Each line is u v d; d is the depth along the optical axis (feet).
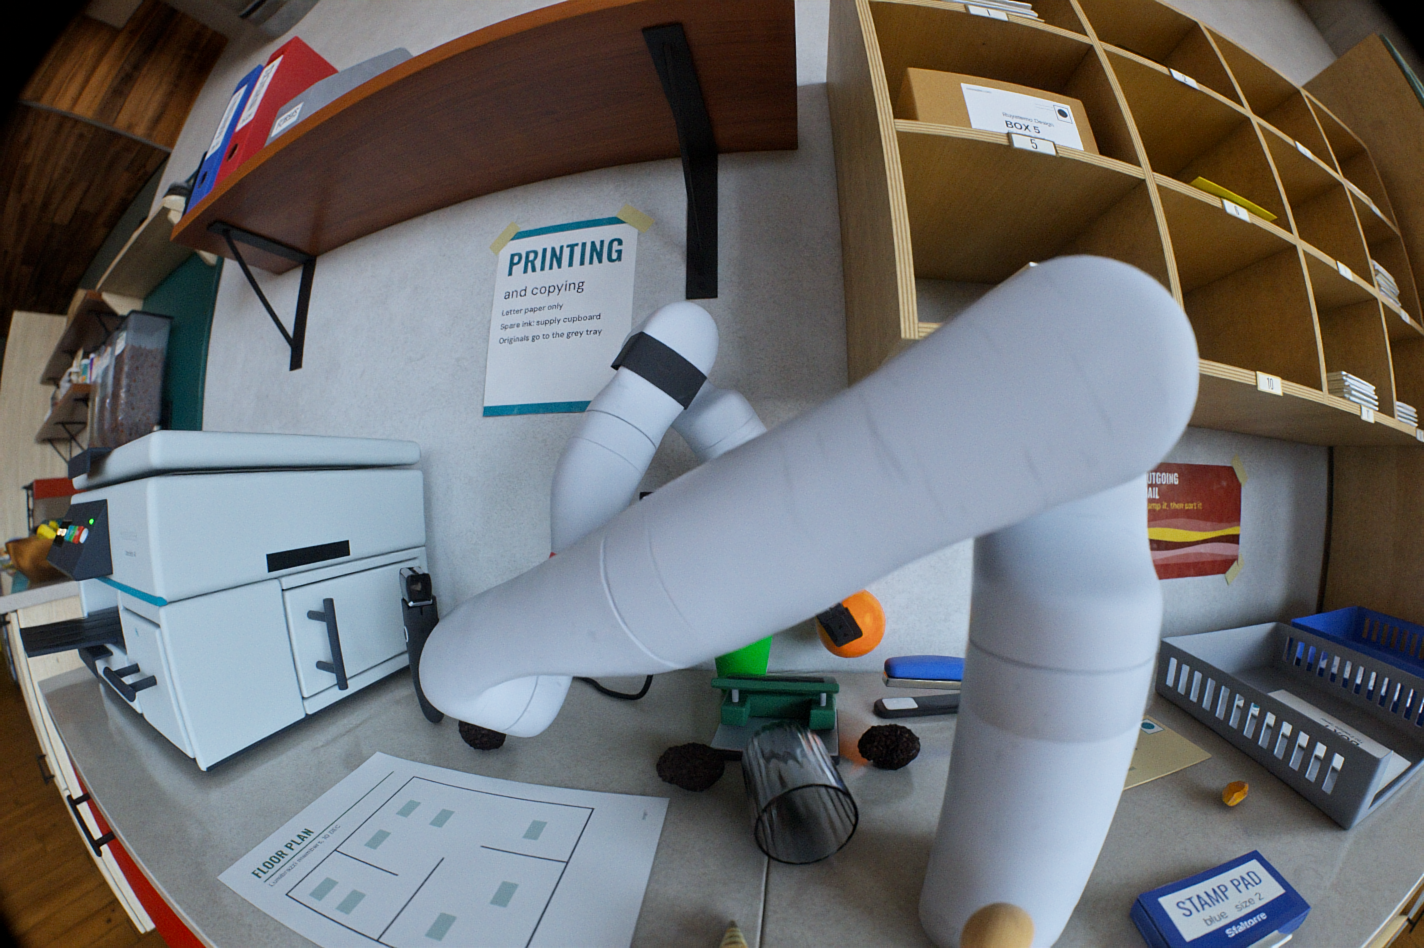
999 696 0.597
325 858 0.716
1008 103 0.942
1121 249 1.053
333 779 1.016
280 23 1.976
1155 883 0.615
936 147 0.974
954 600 2.008
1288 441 1.679
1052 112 0.926
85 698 0.777
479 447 2.190
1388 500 1.094
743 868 0.909
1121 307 0.426
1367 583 1.256
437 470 2.228
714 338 1.376
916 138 0.950
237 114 1.245
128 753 0.687
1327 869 0.346
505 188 2.048
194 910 0.382
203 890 0.445
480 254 2.110
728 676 1.355
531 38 1.077
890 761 1.232
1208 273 1.215
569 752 1.373
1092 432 0.465
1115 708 0.507
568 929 0.700
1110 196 0.989
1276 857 0.487
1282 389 0.840
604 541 0.822
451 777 1.155
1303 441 1.578
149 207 2.610
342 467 1.706
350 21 2.076
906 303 0.973
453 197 2.028
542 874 0.843
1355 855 0.307
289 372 2.321
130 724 0.822
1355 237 0.687
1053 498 0.513
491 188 2.022
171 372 2.471
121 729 0.767
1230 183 0.976
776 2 1.006
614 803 1.126
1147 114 1.006
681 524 0.722
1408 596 0.899
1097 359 0.445
